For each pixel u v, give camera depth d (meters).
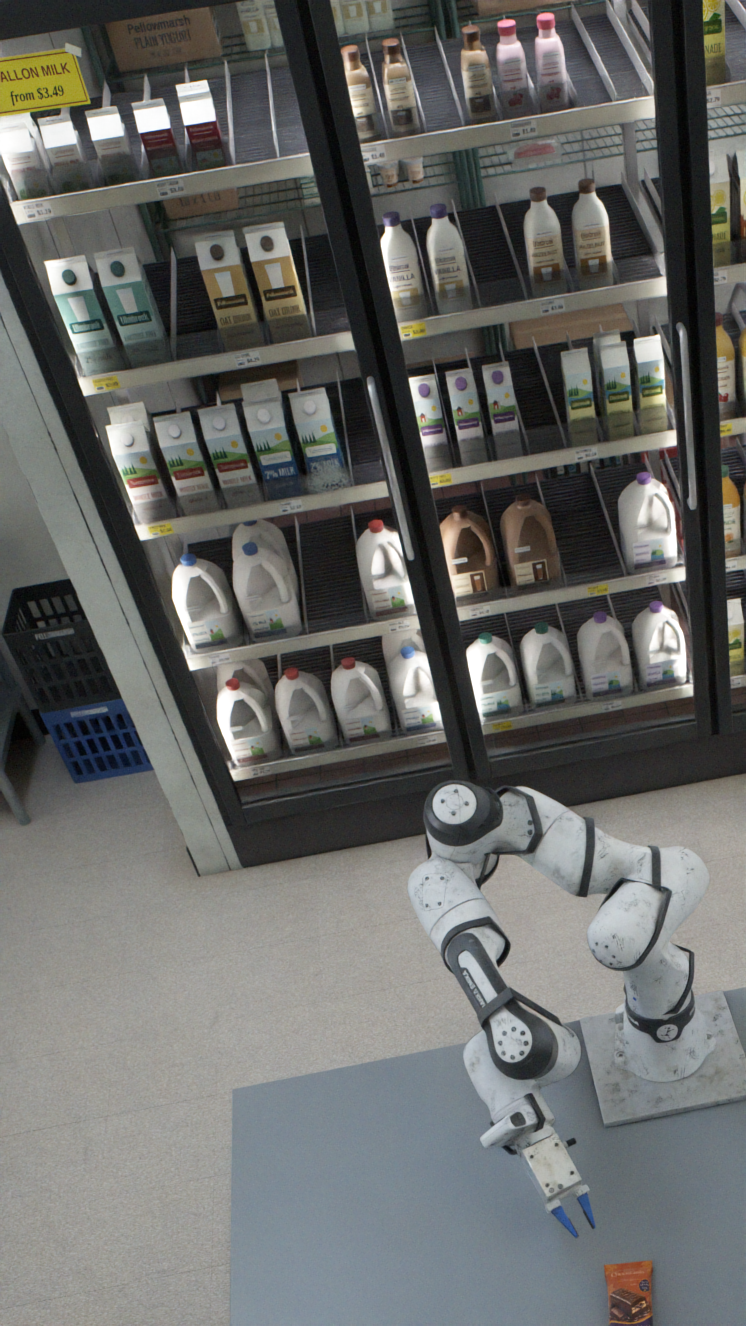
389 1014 3.773
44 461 3.274
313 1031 3.758
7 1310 3.229
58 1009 3.922
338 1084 2.410
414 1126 2.327
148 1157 3.508
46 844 4.466
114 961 4.039
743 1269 2.069
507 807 2.079
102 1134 3.578
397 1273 2.127
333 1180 2.265
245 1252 2.183
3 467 4.219
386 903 4.094
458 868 2.083
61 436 3.239
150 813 4.525
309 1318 2.087
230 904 4.164
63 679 4.390
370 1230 2.188
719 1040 2.370
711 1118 2.274
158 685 3.761
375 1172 2.268
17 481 4.257
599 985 3.768
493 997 1.958
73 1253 3.323
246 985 3.911
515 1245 2.141
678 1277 2.071
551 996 3.757
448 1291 2.095
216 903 4.174
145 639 3.655
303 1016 3.801
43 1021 3.894
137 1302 3.207
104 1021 3.868
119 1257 3.301
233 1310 2.111
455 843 2.040
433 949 3.935
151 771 4.690
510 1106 2.025
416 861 4.214
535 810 2.063
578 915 3.971
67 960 4.063
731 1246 2.099
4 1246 3.359
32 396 3.164
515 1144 2.052
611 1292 2.035
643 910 2.027
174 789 4.017
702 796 4.291
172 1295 3.211
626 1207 2.169
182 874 4.287
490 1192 2.216
